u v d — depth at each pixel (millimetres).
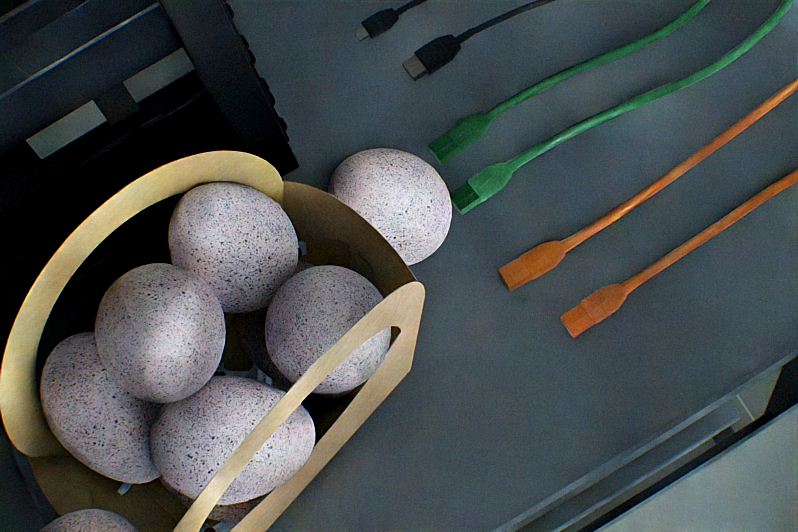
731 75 758
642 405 699
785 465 676
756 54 760
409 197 689
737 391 706
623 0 785
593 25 782
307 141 782
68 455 698
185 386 590
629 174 746
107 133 731
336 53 800
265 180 689
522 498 691
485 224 747
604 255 731
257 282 641
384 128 778
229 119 694
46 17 558
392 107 782
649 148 749
